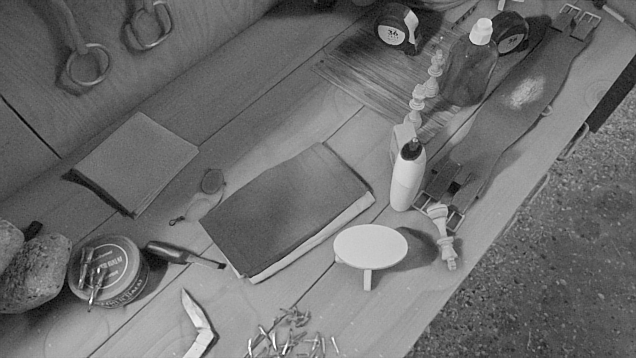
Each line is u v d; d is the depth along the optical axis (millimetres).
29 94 643
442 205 649
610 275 1502
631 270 1510
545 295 1473
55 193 713
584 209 1631
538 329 1418
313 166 711
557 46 840
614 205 1637
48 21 603
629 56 842
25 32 589
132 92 783
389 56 851
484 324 1430
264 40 882
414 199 695
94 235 674
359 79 822
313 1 921
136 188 706
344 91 810
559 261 1532
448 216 678
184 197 704
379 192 702
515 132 741
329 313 608
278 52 864
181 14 765
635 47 854
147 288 630
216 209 664
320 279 633
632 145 1772
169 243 665
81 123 740
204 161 738
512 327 1423
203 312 612
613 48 853
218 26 846
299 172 705
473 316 1444
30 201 706
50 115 688
